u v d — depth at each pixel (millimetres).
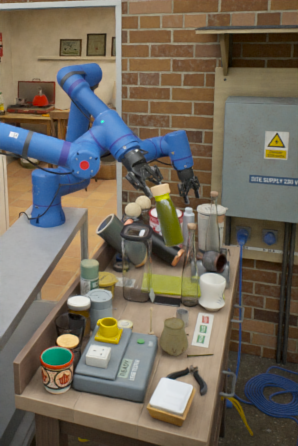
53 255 2627
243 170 2608
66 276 4059
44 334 1667
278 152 2533
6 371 2596
